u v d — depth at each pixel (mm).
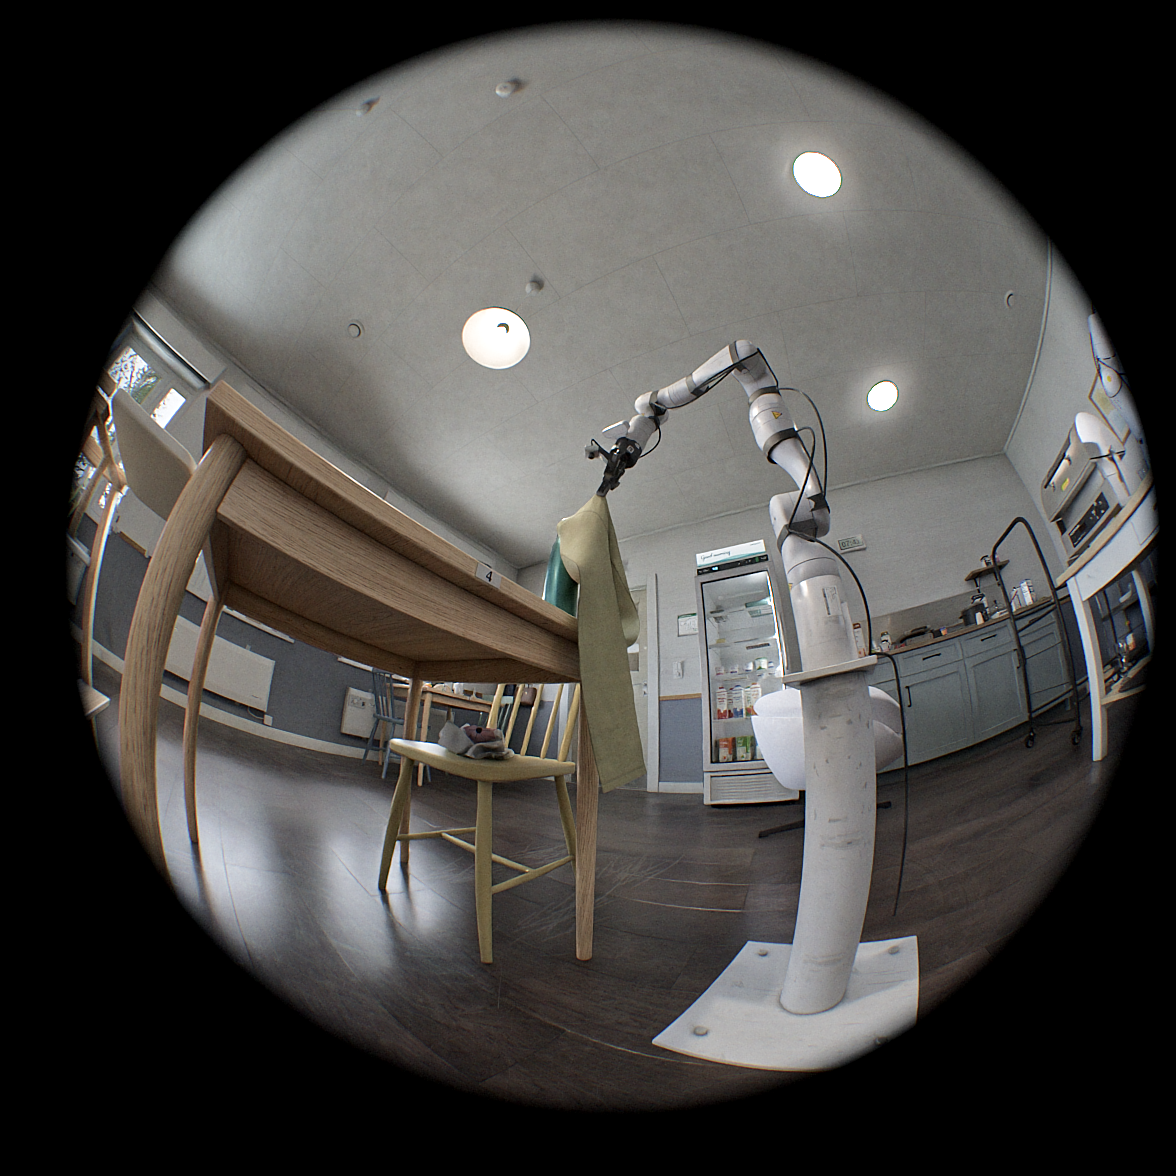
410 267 1253
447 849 879
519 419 2453
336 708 2062
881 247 931
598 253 1342
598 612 607
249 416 160
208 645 387
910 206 578
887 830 758
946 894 231
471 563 404
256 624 1573
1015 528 1667
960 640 1441
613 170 882
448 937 363
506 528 3818
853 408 2090
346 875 449
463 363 1960
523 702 3504
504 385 2161
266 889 202
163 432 125
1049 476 484
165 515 240
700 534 3512
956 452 2159
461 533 3853
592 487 3184
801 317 1548
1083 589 352
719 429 2490
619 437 843
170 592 102
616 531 3840
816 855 288
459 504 3407
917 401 1843
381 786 1489
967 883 213
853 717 347
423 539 343
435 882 604
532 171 860
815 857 288
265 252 672
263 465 200
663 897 674
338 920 259
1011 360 1053
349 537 292
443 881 625
